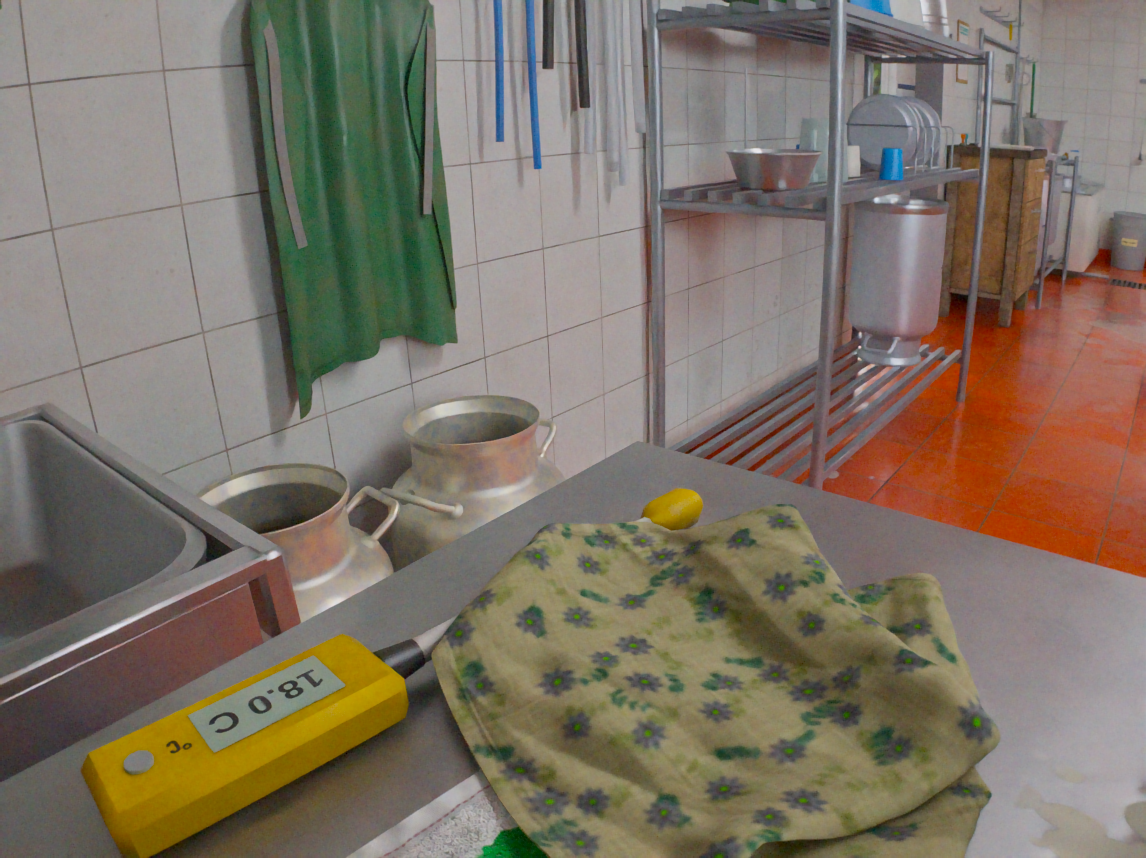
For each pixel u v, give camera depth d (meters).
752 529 0.342
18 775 0.249
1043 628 0.310
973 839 0.217
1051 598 0.329
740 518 0.357
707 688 0.280
